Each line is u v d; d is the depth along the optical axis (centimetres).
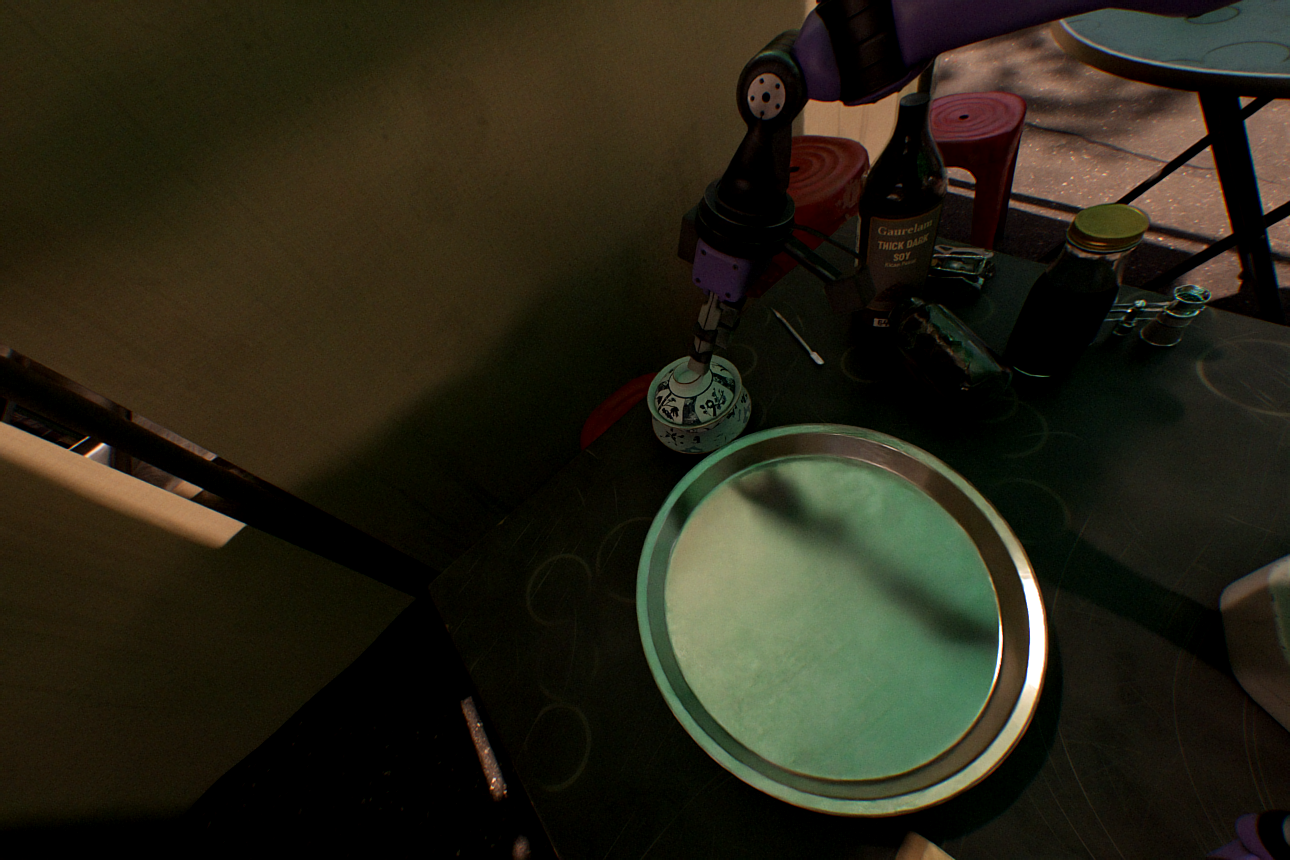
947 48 20.6
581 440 96.2
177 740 106.3
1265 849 19.4
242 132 66.4
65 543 77.4
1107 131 172.6
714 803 33.3
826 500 43.5
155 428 105.1
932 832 29.5
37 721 86.0
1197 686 30.0
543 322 115.3
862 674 35.0
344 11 67.5
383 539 116.1
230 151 66.5
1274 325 41.7
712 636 39.4
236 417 82.5
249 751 121.4
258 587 102.3
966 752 29.7
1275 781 26.9
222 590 97.4
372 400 96.1
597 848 33.7
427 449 110.3
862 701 34.0
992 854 28.3
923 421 45.8
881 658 35.2
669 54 99.9
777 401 52.0
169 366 73.2
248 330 76.9
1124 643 32.1
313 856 106.5
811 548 41.4
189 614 95.5
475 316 101.6
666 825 33.3
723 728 35.4
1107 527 36.4
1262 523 33.8
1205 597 32.4
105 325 66.5
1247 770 27.4
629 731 37.4
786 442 46.1
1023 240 153.7
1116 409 41.3
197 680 102.8
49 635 81.8
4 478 68.9
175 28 58.5
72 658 85.4
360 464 101.3
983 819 29.2
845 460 45.3
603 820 34.5
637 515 48.6
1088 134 174.6
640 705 38.2
